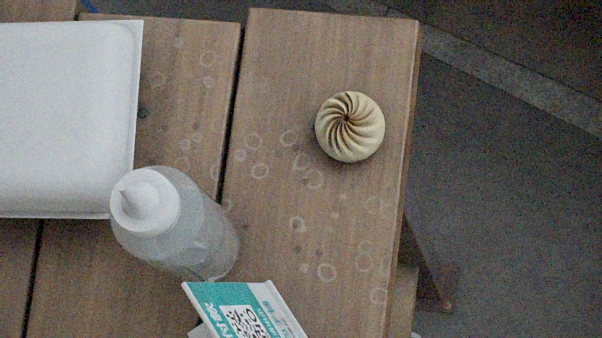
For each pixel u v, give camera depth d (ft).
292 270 3.044
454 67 5.752
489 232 5.560
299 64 3.153
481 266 5.534
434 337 5.499
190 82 3.187
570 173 5.560
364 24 3.149
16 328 3.119
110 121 3.011
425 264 4.624
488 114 5.675
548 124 5.622
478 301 5.503
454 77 5.735
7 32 3.078
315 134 3.108
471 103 5.697
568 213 5.524
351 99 3.019
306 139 3.109
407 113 3.085
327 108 3.039
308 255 3.046
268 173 3.105
